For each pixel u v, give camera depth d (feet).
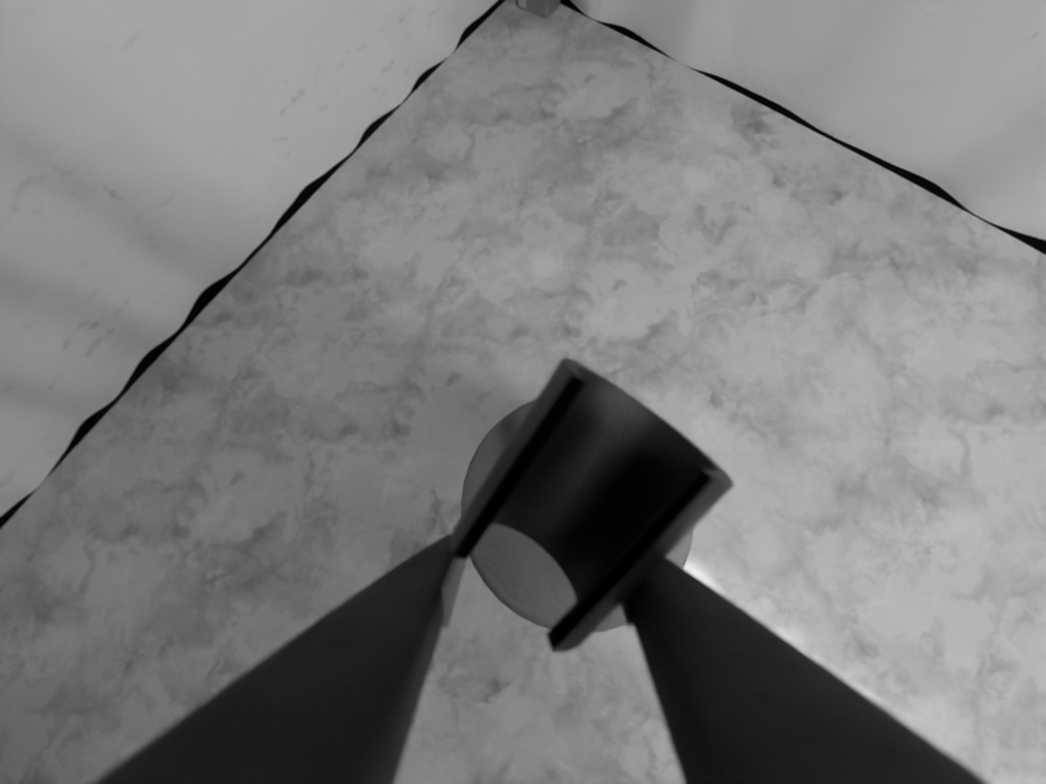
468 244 1.813
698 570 1.457
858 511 1.471
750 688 0.181
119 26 1.147
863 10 1.445
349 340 1.740
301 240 1.869
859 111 1.696
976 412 1.526
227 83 1.449
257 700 0.173
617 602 0.261
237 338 1.773
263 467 1.634
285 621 1.495
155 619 1.522
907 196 1.749
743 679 0.186
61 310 1.430
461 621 1.463
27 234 1.241
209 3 1.266
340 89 1.775
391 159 1.944
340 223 1.878
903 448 1.512
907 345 1.600
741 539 1.473
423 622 0.236
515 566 0.676
